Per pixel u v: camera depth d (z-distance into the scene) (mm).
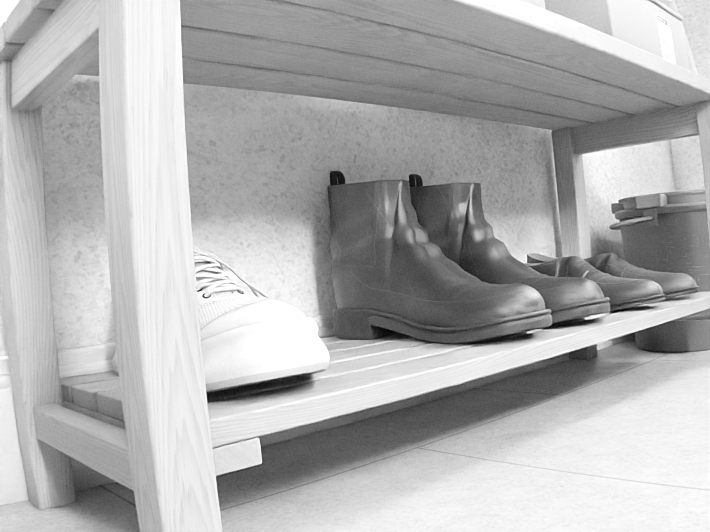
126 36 385
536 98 991
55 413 566
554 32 687
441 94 932
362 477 670
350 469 701
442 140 1092
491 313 680
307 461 743
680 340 1203
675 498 515
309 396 482
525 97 980
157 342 392
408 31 662
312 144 917
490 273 842
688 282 961
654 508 501
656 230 1205
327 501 605
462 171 1121
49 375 616
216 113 821
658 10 995
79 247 702
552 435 757
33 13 502
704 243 1176
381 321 798
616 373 1084
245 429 440
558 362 1254
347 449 781
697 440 662
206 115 812
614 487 563
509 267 843
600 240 1413
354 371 589
